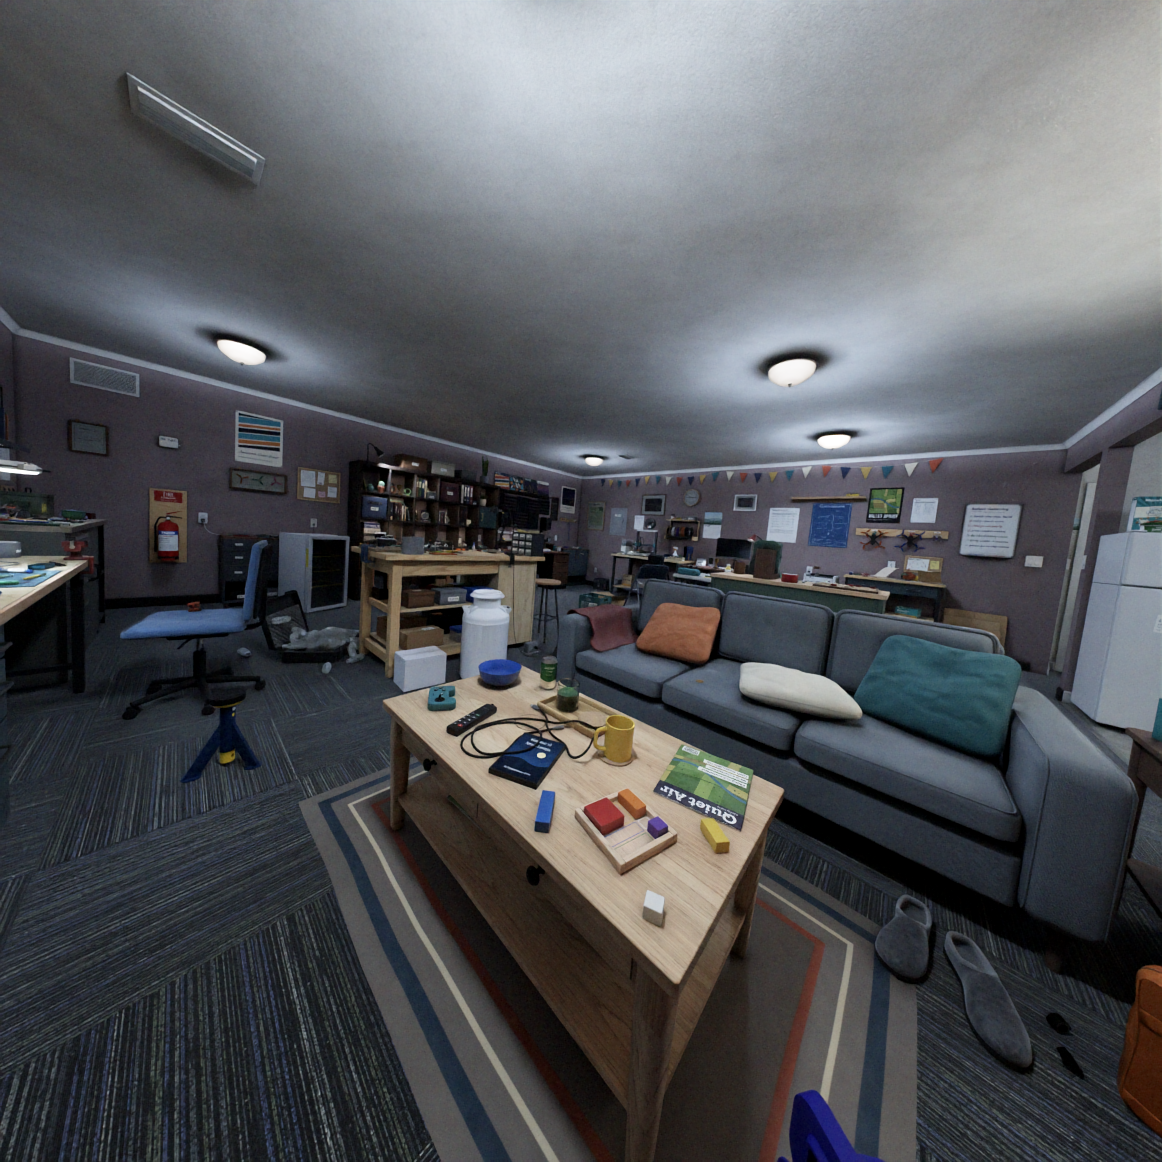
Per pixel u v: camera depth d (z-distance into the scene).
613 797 0.840
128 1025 0.747
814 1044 0.800
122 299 2.476
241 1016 0.773
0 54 1.138
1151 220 1.370
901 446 4.286
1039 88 1.022
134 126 1.324
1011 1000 0.913
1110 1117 0.728
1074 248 1.513
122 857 1.096
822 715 1.402
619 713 1.289
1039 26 0.906
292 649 2.671
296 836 1.215
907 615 4.346
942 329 2.101
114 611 3.488
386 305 2.301
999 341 2.169
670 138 1.223
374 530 4.932
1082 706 2.829
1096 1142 0.695
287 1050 0.730
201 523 3.958
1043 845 0.960
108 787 1.358
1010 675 1.273
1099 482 3.002
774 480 5.635
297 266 2.005
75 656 1.963
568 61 1.046
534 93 1.128
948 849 1.089
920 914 1.097
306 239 1.802
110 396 3.430
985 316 1.964
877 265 1.681
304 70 1.117
